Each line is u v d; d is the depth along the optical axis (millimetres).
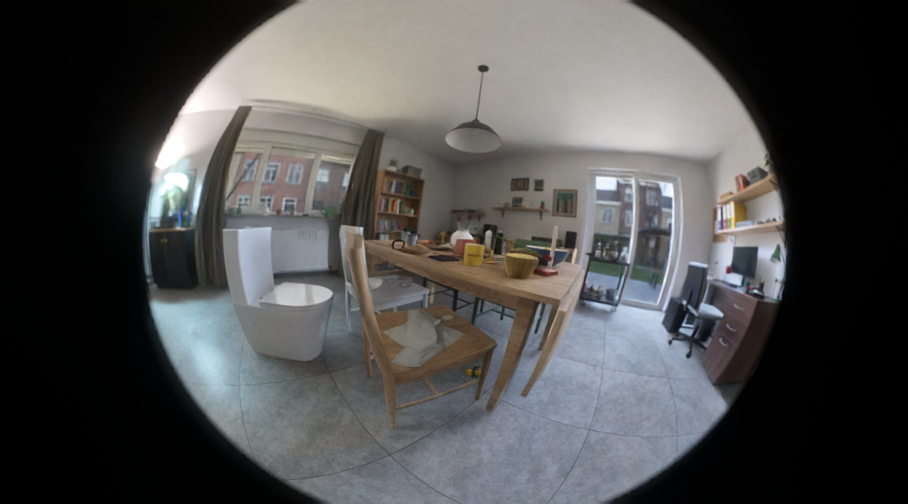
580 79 833
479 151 1257
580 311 1848
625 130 1308
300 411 286
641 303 1806
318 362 668
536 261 565
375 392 601
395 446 302
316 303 709
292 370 508
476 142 1214
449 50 758
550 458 230
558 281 583
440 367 489
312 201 1986
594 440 254
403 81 1172
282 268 1620
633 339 1061
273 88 557
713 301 641
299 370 537
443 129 2305
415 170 2825
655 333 1046
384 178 2449
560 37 415
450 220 4082
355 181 2118
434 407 579
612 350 979
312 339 684
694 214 1159
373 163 2245
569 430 371
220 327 375
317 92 1000
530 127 1965
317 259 2025
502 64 899
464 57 849
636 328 1246
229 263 397
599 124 1427
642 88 545
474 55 816
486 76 1101
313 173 1881
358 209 2172
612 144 1742
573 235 2245
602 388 606
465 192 3832
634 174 1830
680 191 1306
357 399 516
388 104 1583
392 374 384
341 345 903
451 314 840
